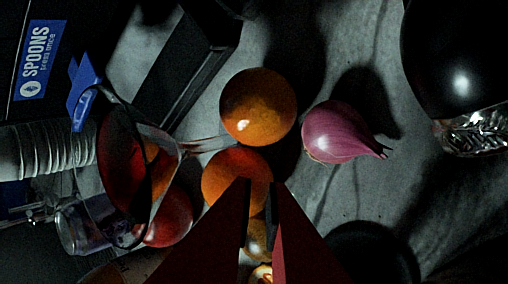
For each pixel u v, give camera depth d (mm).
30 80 287
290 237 97
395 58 238
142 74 393
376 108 253
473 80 135
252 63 316
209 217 100
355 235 270
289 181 311
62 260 795
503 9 122
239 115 253
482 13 126
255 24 308
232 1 299
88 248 368
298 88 291
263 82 253
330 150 241
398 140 246
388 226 260
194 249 83
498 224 207
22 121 323
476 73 133
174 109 352
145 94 400
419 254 246
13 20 224
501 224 206
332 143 238
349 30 256
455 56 137
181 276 72
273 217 110
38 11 234
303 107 291
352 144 236
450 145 162
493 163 206
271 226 107
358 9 249
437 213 235
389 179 255
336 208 286
